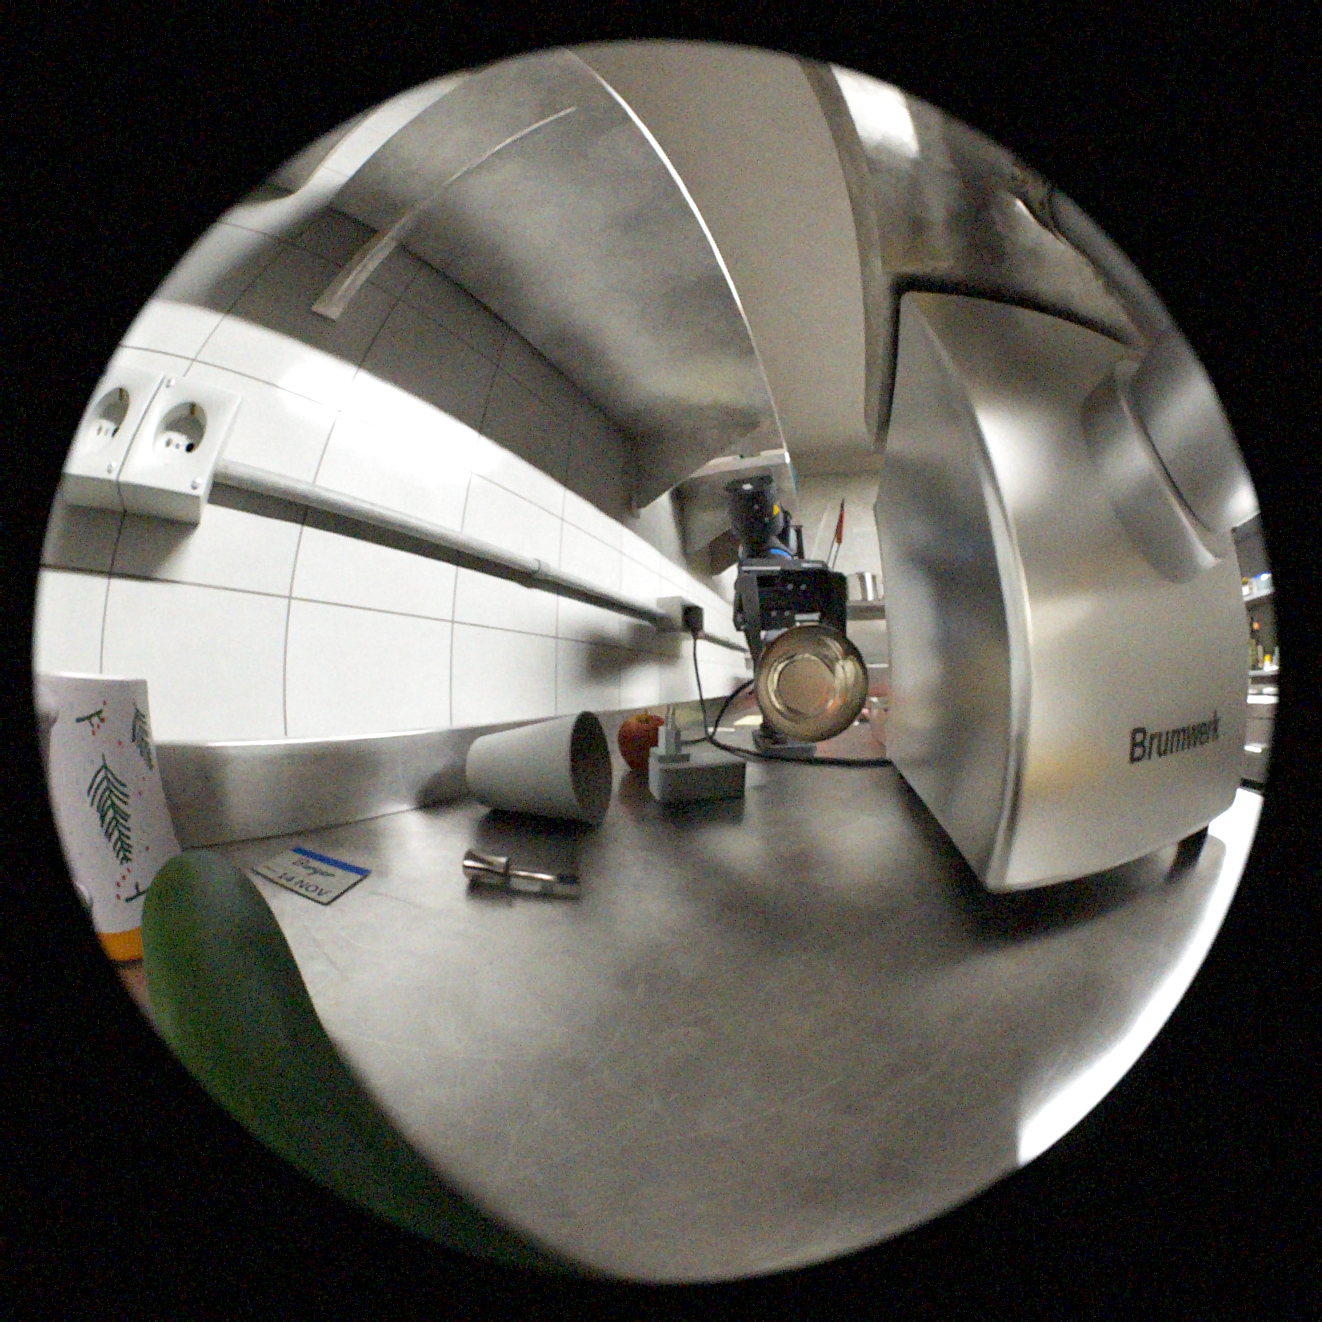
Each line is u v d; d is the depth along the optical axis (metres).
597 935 0.123
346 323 0.155
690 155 0.408
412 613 0.271
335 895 0.107
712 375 0.441
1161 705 0.052
